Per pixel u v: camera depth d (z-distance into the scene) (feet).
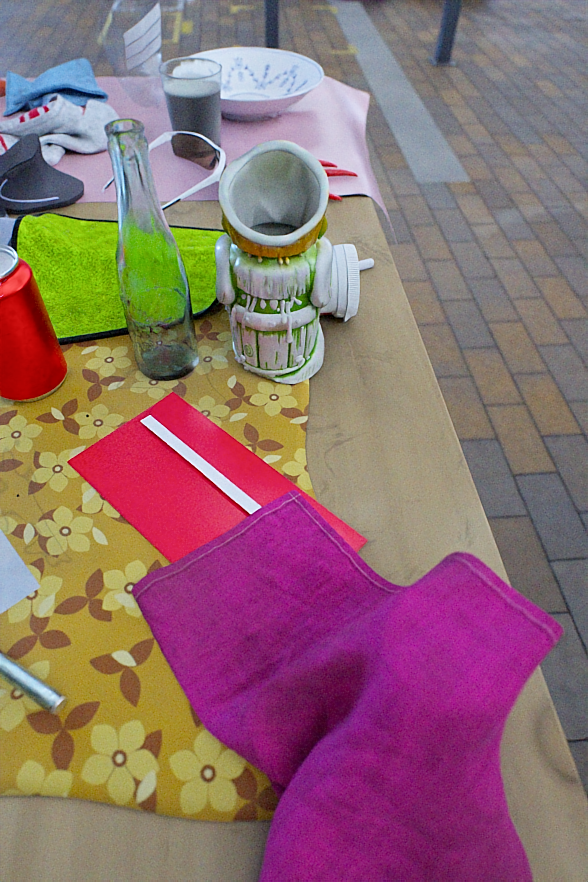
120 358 1.759
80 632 1.204
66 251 1.953
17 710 1.101
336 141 2.782
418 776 0.822
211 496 1.427
